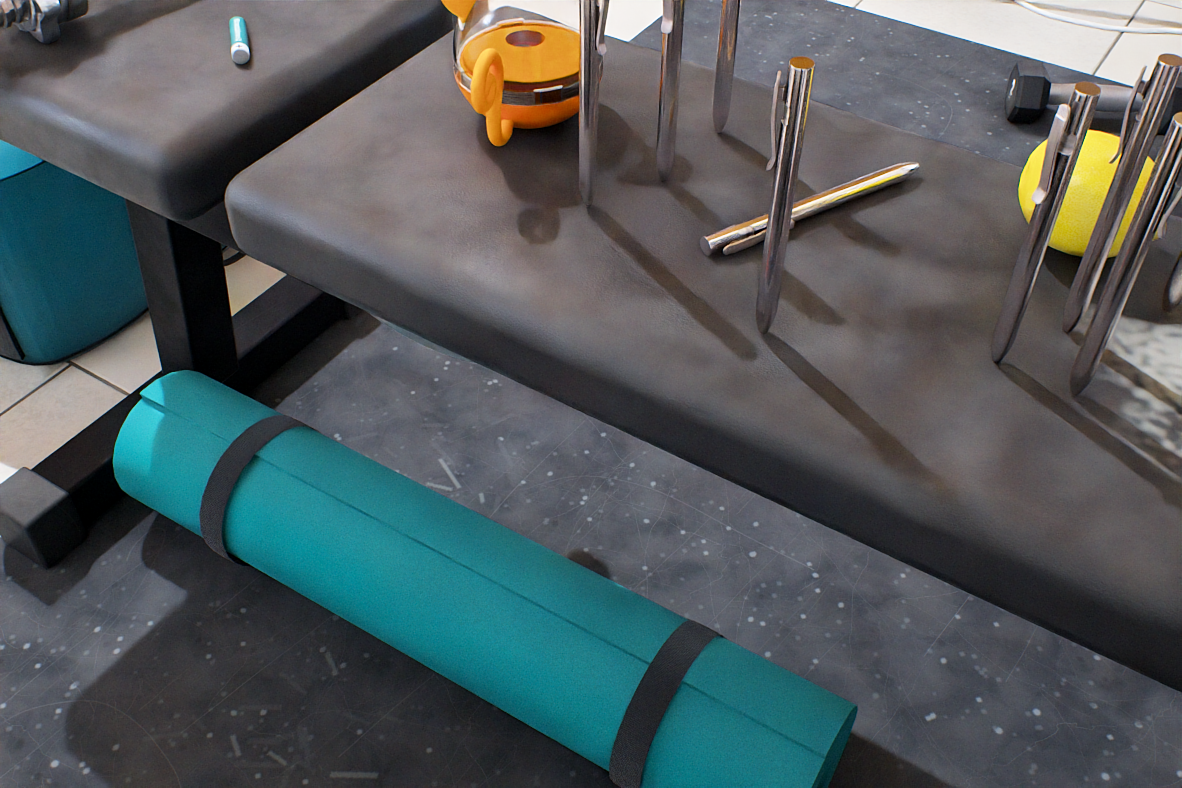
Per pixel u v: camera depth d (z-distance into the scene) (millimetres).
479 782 879
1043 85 1466
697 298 587
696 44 1650
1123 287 492
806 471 529
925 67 1608
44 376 1188
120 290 1181
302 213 640
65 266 1115
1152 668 484
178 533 1042
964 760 893
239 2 801
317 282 657
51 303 1125
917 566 527
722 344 564
